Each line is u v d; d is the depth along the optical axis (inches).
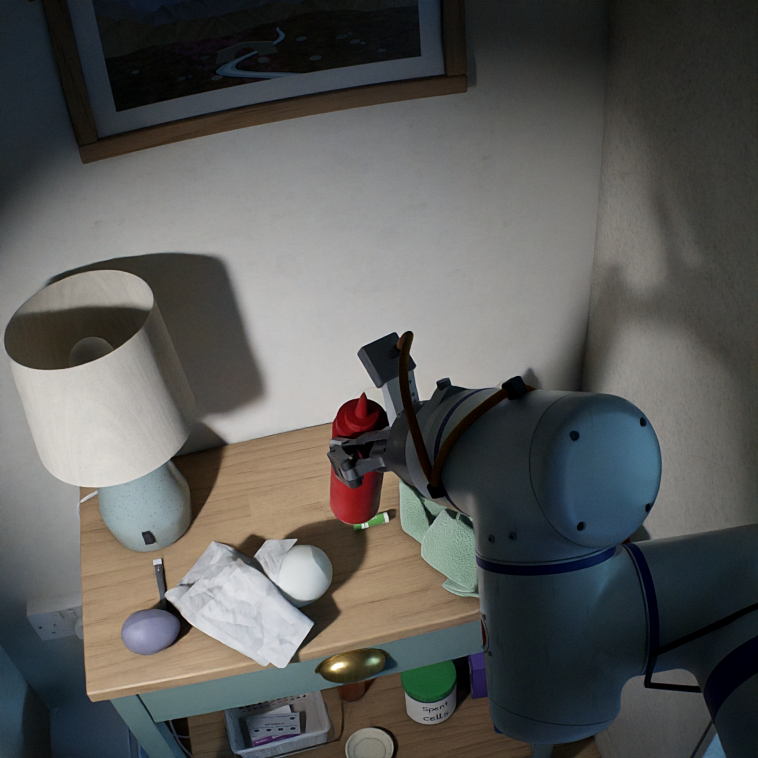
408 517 48.55
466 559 46.33
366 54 38.87
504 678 24.48
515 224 48.24
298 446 54.24
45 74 35.79
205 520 50.75
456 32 38.51
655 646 23.73
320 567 44.69
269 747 62.26
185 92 38.14
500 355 55.04
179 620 46.18
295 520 50.37
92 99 37.11
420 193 45.52
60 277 43.78
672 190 39.07
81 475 41.84
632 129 41.29
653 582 23.87
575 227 49.24
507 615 23.98
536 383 57.49
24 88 35.96
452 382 55.74
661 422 46.86
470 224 47.62
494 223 47.90
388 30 38.19
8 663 64.94
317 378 52.99
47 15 33.14
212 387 51.57
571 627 23.48
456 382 55.82
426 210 46.36
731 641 22.38
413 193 45.43
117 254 43.76
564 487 21.30
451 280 50.08
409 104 41.61
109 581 48.13
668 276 41.92
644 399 48.49
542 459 21.43
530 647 23.75
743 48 29.57
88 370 37.88
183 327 48.08
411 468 27.64
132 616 43.84
